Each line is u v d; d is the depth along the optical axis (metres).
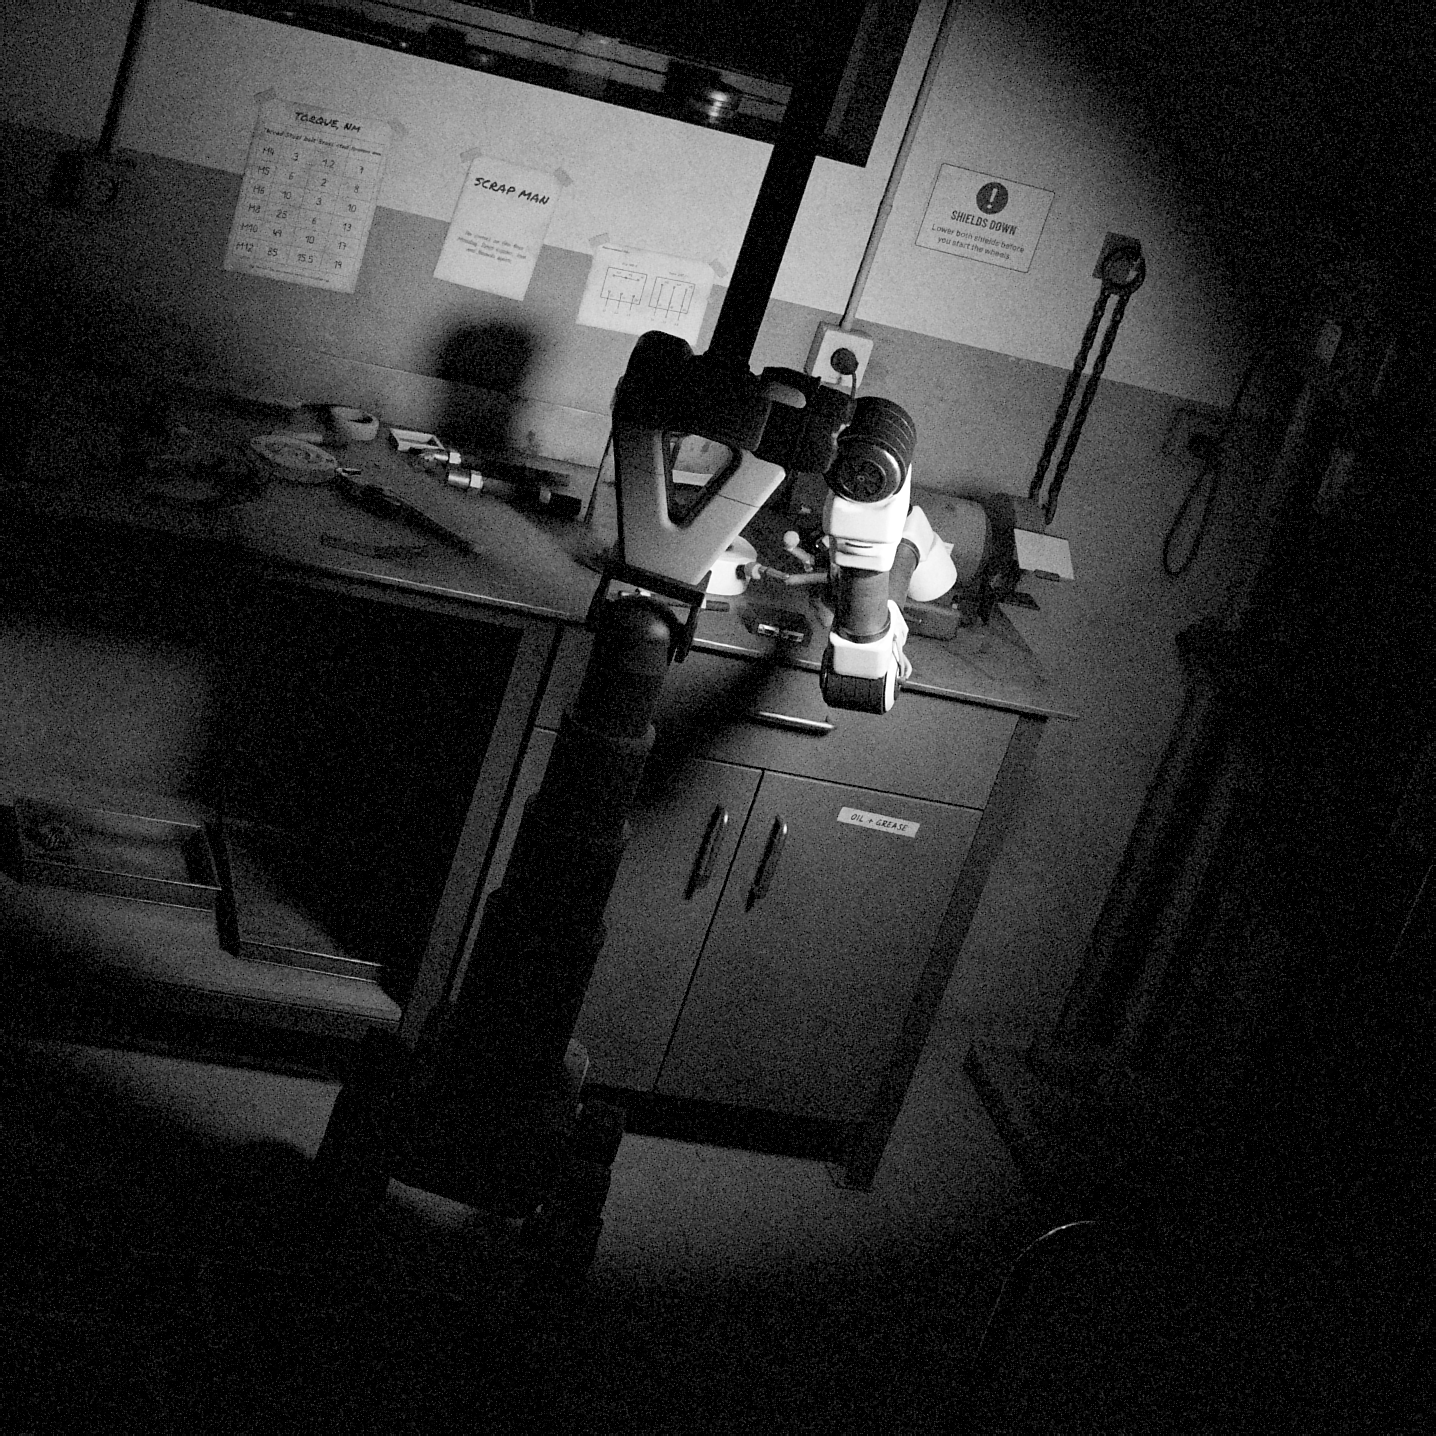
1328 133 5.382
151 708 5.358
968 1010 5.972
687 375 4.047
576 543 4.966
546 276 5.191
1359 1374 5.226
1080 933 5.954
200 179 4.998
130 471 4.673
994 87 5.220
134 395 4.967
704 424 4.063
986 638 5.145
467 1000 4.375
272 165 5.013
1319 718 5.871
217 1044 5.089
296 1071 5.090
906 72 5.177
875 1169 5.283
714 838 4.937
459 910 4.908
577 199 5.148
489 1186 4.352
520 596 4.695
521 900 4.304
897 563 4.596
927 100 5.205
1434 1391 5.247
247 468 4.763
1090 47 5.226
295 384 5.139
